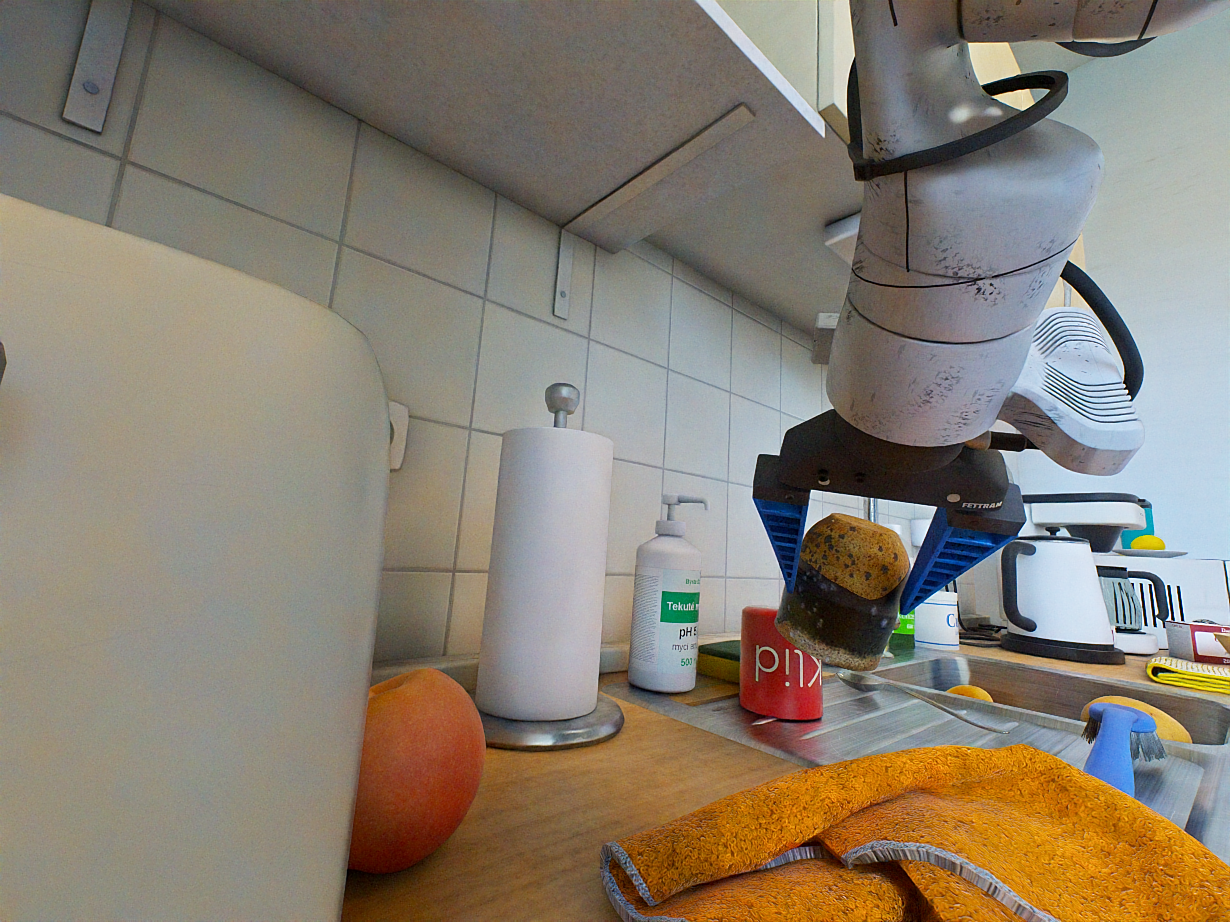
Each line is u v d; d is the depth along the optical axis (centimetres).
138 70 43.6
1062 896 18.8
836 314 33.9
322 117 52.2
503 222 64.5
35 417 7.8
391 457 49.3
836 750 43.9
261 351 10.1
